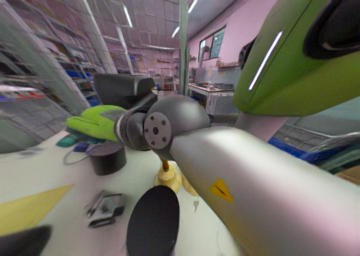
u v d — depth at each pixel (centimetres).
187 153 5.7
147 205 9.3
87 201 22.7
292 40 23.3
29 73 234.0
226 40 236.9
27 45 45.9
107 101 24.2
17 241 15.1
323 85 24.3
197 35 350.5
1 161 33.3
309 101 27.1
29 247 15.8
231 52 226.5
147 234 7.9
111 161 24.7
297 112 30.4
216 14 251.9
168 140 6.5
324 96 25.9
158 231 8.0
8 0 217.3
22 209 23.1
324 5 20.6
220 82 268.8
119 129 10.3
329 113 127.3
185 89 70.7
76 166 30.2
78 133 17.0
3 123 34.6
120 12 267.7
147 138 7.7
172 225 8.2
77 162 30.5
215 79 286.7
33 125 138.3
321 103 27.3
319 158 127.0
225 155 5.0
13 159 33.6
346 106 120.2
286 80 24.4
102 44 155.9
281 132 115.1
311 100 26.9
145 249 7.4
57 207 22.5
